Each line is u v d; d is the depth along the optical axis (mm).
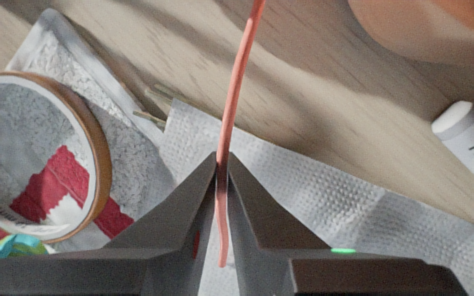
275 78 141
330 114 140
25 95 166
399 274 52
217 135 142
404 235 142
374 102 135
